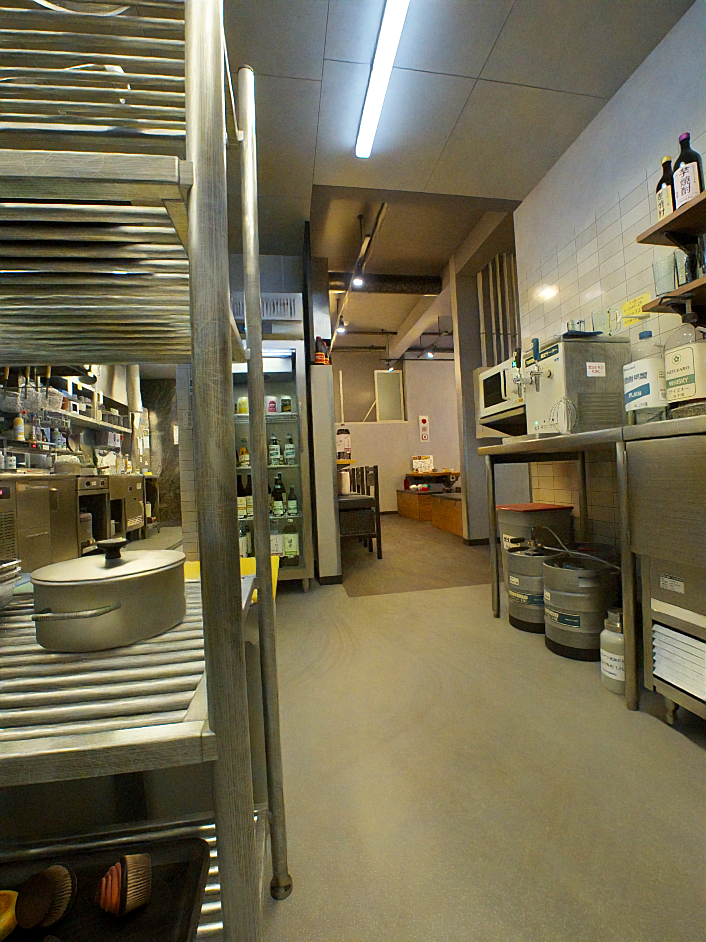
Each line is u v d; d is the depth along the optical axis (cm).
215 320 27.4
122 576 41.7
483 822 82.1
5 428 334.7
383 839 79.4
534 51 156.7
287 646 175.6
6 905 48.0
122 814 81.3
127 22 50.4
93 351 64.5
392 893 68.4
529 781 92.4
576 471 217.6
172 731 27.0
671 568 104.1
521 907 64.6
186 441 291.6
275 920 64.5
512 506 231.0
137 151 198.4
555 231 223.8
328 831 81.8
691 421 93.2
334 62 159.1
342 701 130.7
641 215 168.5
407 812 85.7
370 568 312.8
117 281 42.0
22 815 72.5
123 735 26.7
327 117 185.4
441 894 67.7
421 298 483.9
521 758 100.2
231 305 244.1
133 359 67.3
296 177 223.8
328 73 163.7
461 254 371.0
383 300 488.7
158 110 64.1
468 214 326.4
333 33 147.6
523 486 393.9
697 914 60.8
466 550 363.4
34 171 25.5
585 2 138.3
